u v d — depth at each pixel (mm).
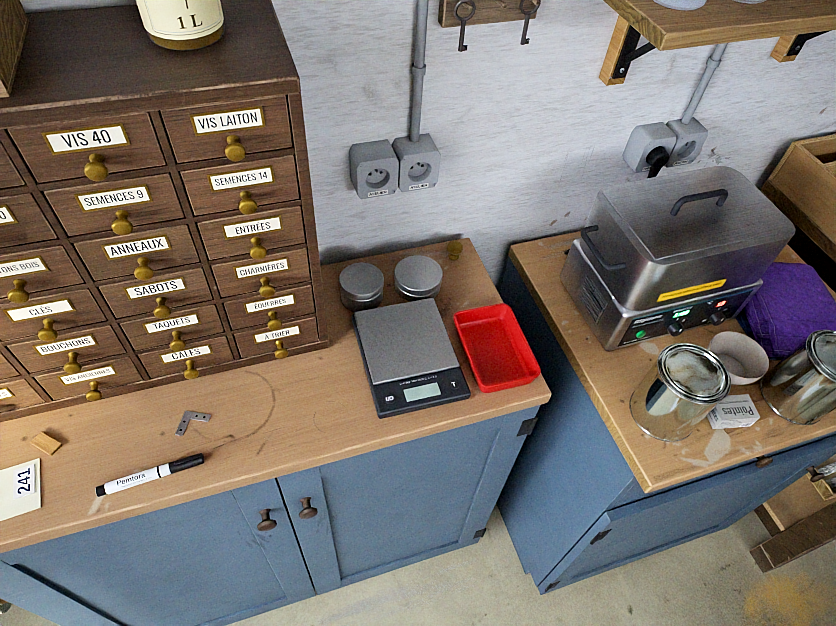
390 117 904
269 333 881
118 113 549
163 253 700
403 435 872
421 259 1049
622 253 921
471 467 1122
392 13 779
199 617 1317
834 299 1163
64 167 578
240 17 646
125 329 778
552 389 1163
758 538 1707
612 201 944
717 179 997
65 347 769
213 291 774
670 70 1010
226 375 915
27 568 856
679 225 917
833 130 1295
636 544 1393
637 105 1049
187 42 606
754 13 743
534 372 928
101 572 951
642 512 1075
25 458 813
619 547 1347
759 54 1047
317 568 1289
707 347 1016
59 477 799
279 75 576
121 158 590
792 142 1242
